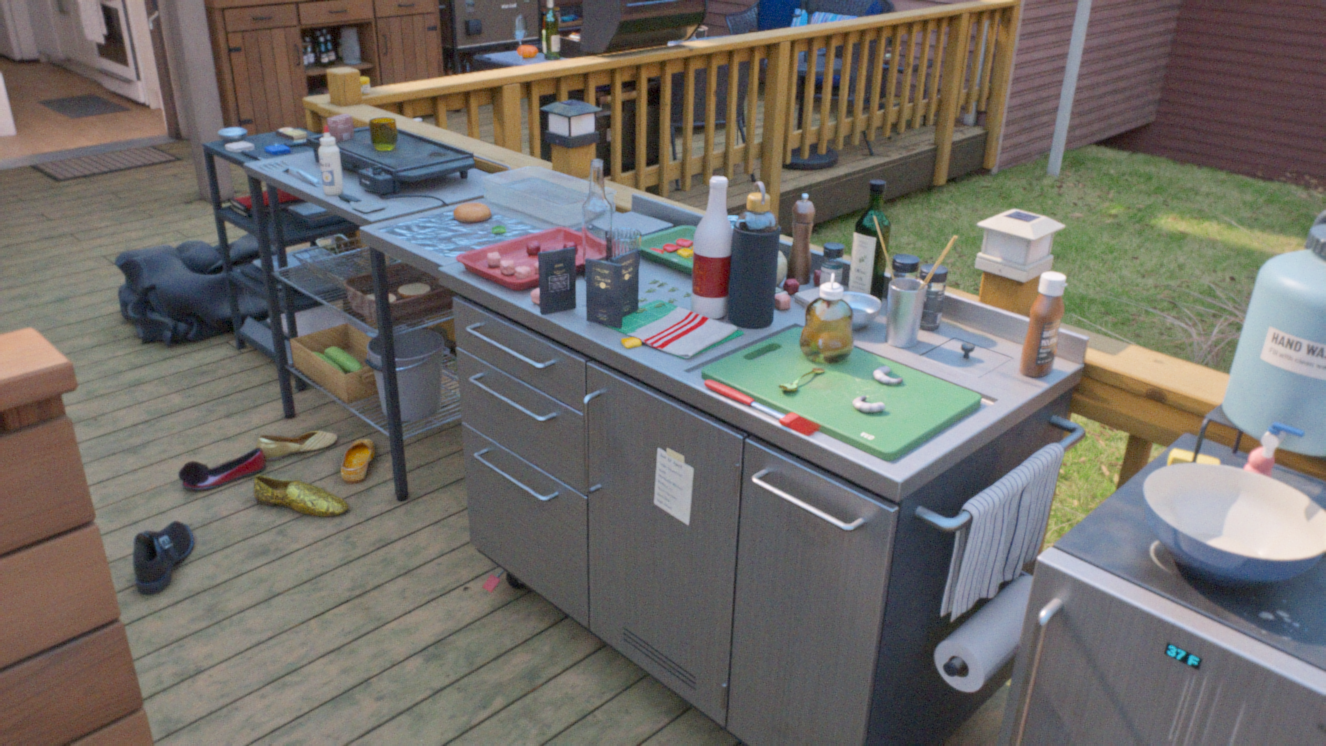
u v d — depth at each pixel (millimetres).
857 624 1798
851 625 1809
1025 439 1955
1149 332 5332
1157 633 1435
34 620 1237
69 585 1253
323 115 3900
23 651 1240
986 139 7657
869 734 1889
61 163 6396
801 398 1852
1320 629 1403
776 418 1797
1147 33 9004
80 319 4340
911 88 8109
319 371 3383
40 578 1226
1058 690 1580
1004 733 1679
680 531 2073
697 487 1995
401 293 3193
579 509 2308
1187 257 6346
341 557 2920
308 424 3588
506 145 4589
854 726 1879
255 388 3819
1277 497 1556
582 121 3021
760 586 1950
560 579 2453
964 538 1775
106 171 6266
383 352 2960
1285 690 1331
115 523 3045
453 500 3185
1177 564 1527
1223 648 1374
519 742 2326
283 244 3576
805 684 1941
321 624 2667
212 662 2536
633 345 2040
